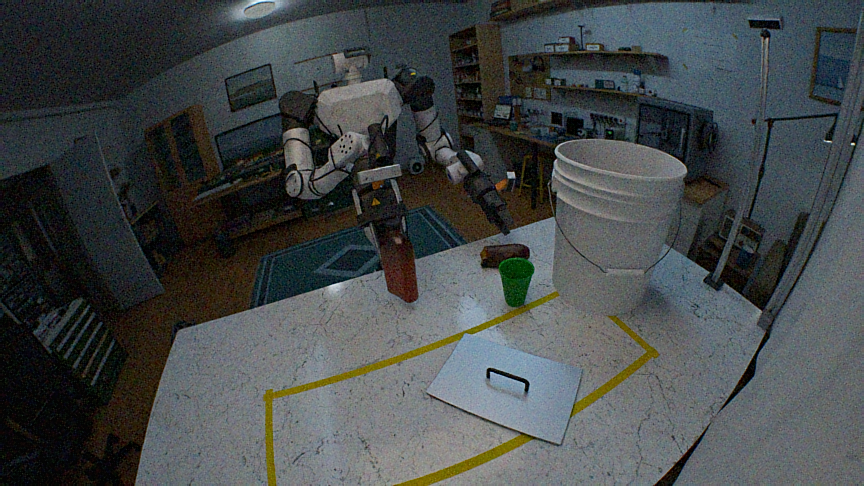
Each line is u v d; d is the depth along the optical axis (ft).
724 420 0.856
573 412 1.422
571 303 2.169
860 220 0.288
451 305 2.367
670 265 2.359
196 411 1.466
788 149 2.645
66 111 3.524
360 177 1.839
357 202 3.396
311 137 11.731
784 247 2.984
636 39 5.231
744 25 2.432
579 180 1.662
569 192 1.799
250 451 1.280
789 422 0.282
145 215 8.594
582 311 2.101
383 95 2.681
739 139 3.764
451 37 12.179
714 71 3.682
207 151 9.742
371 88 2.646
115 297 6.297
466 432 1.431
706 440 0.893
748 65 2.821
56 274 5.939
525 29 8.904
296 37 9.731
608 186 1.514
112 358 4.044
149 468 0.909
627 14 5.041
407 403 1.634
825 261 0.657
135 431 2.897
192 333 2.226
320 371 1.880
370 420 1.540
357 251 8.438
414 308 2.383
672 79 4.849
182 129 8.771
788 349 0.578
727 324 1.588
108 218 5.356
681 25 3.852
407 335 2.133
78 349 2.862
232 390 1.690
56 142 3.395
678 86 4.780
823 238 0.814
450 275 2.713
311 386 1.765
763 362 1.077
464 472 1.222
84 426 1.579
